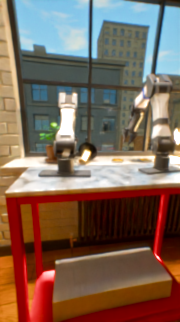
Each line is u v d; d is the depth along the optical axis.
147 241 1.322
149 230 1.210
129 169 0.653
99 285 0.643
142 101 0.810
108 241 1.271
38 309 0.645
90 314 0.630
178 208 1.240
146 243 1.298
